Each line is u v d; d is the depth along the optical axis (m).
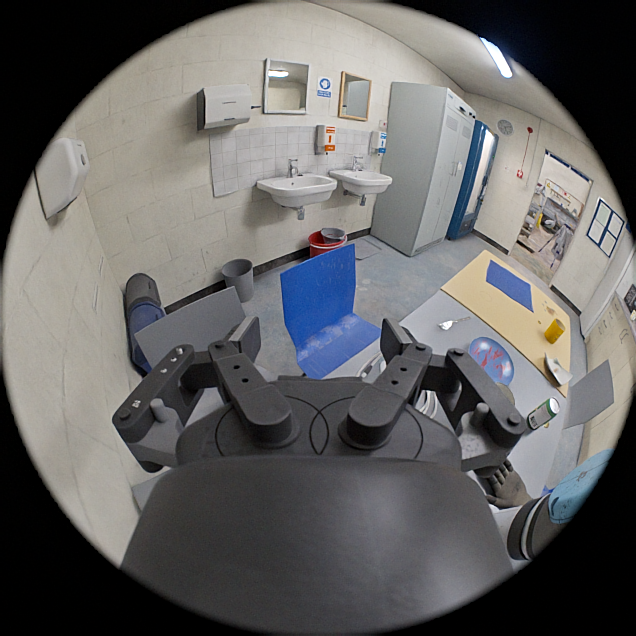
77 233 0.595
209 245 1.576
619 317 0.953
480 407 0.063
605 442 0.520
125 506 0.268
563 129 1.028
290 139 1.405
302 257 2.299
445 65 1.262
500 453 0.052
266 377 0.897
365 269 2.223
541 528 0.062
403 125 1.654
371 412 0.056
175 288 1.575
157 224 1.202
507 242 2.881
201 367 0.098
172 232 1.313
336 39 0.861
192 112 0.865
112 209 0.910
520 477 0.347
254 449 0.053
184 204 1.254
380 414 0.056
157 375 0.077
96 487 0.219
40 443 0.129
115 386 0.621
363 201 1.967
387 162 2.042
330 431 0.061
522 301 0.892
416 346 0.103
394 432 0.059
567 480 0.074
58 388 0.266
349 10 0.568
